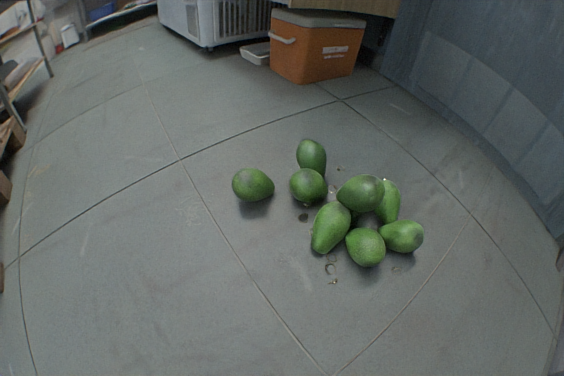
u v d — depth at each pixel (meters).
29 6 0.450
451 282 0.405
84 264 0.359
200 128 0.611
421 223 0.488
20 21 0.804
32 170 0.482
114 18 1.794
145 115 0.643
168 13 1.051
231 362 0.308
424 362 0.311
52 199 0.433
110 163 0.519
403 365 0.311
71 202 0.437
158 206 0.459
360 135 0.647
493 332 0.329
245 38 0.927
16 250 0.327
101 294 0.334
